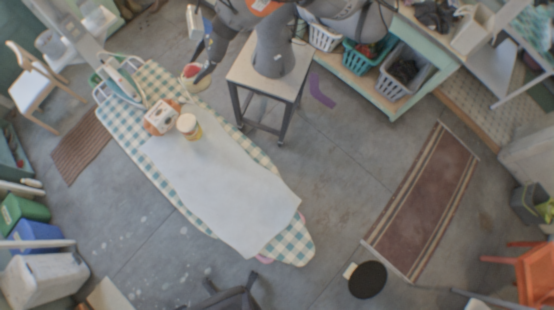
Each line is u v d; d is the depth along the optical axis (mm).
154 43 2107
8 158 1488
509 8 947
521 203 1530
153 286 1527
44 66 1614
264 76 1167
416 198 1701
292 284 1546
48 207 1662
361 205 1695
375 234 1631
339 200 1706
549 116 1449
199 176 853
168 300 1502
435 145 1825
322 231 1646
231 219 814
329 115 1890
